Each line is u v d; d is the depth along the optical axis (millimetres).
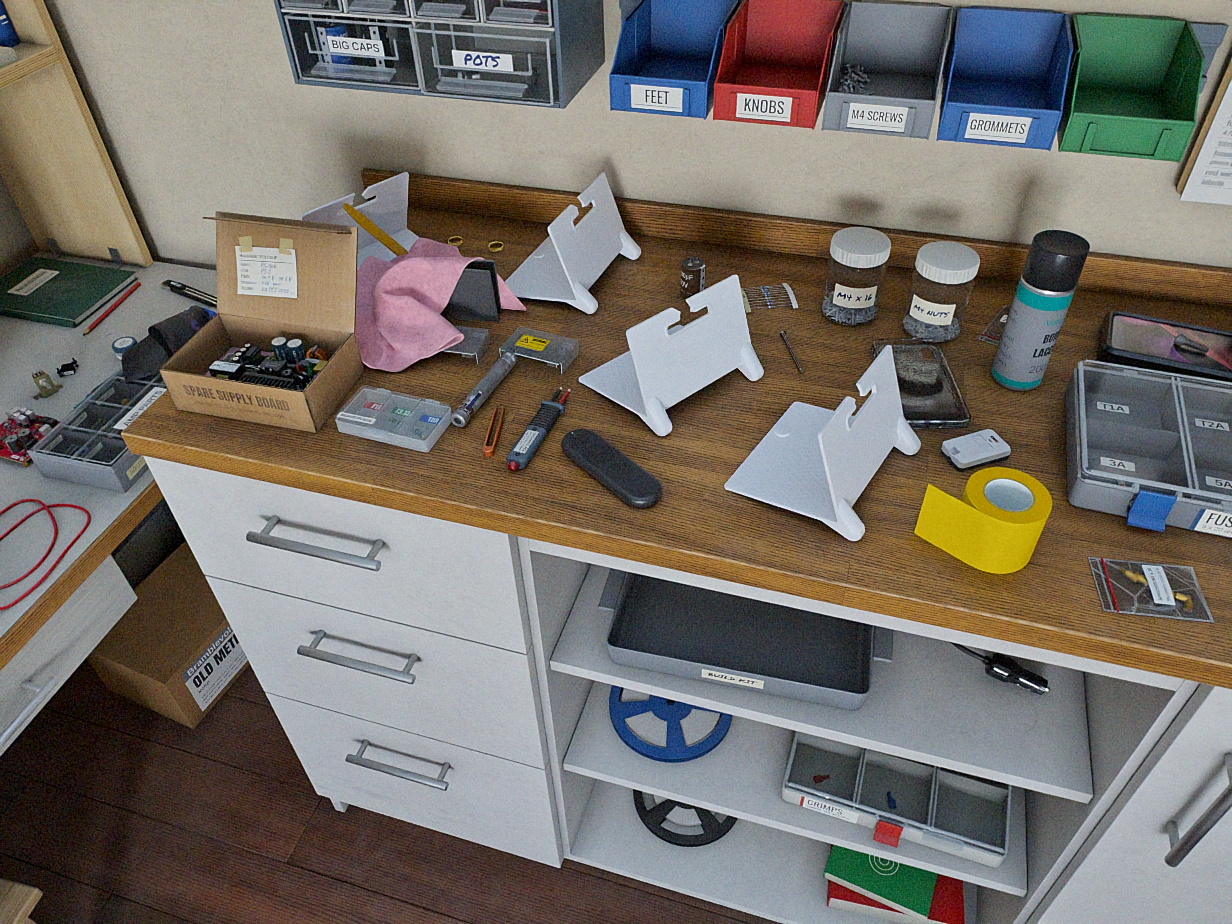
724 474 886
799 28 1005
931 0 961
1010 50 957
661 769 1231
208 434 955
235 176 1402
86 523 1084
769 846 1413
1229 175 965
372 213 1163
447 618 1024
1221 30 894
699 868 1391
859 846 1150
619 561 896
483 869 1508
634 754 1248
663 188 1199
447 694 1144
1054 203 1061
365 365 1036
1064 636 742
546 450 919
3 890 1258
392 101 1234
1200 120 960
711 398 973
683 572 878
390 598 1033
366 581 1024
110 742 1704
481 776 1274
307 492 943
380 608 1054
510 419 957
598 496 869
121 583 1133
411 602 1025
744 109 923
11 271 1510
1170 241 1050
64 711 1757
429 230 1266
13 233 1568
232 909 1473
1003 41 953
